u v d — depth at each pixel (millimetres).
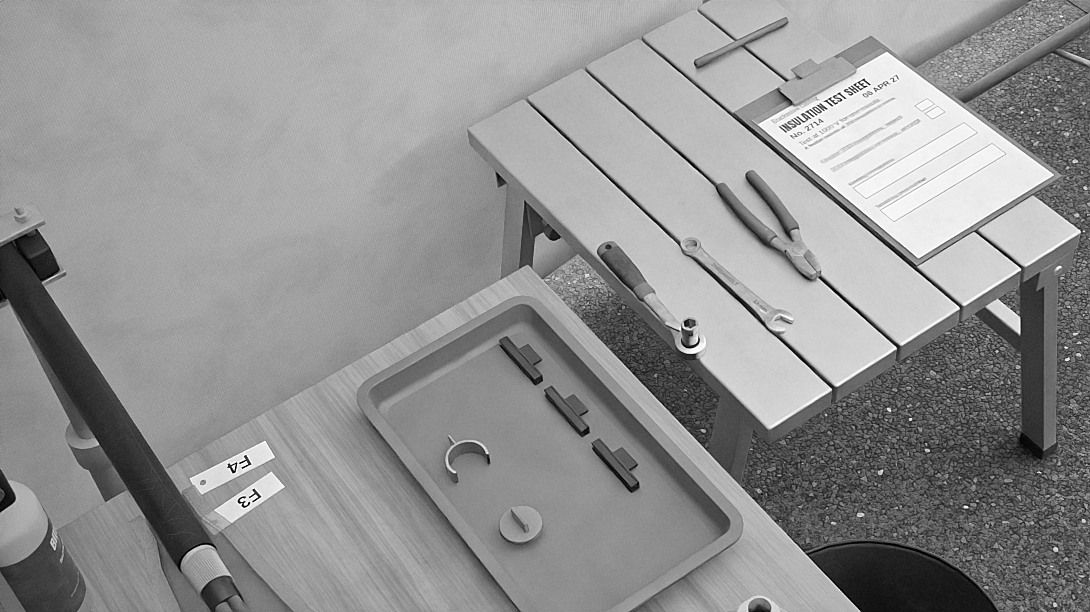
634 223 1935
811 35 2125
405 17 1985
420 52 2034
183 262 2040
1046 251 1851
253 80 1912
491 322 1532
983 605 1841
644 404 1485
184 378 2160
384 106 2052
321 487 1457
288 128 1987
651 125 2044
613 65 2122
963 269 1844
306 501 1448
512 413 1486
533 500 1423
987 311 2120
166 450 2207
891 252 1870
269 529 1432
